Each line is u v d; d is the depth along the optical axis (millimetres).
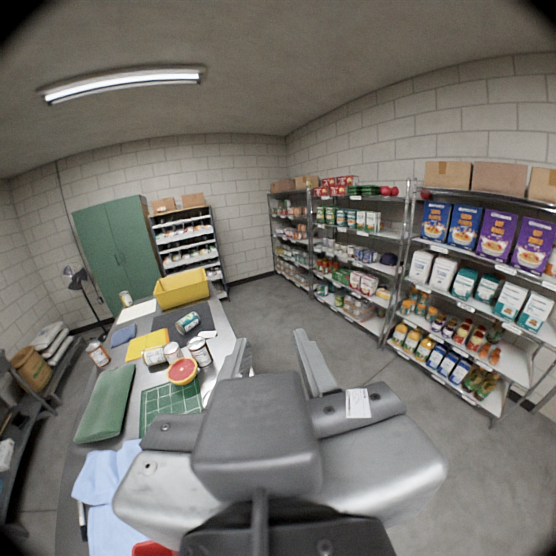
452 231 982
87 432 340
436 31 400
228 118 1808
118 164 1736
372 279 1696
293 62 914
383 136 1414
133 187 1965
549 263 519
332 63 912
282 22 531
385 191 1346
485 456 647
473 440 774
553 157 410
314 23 537
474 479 561
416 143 1189
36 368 939
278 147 2755
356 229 1667
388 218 1721
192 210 2521
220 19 458
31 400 814
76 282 1653
